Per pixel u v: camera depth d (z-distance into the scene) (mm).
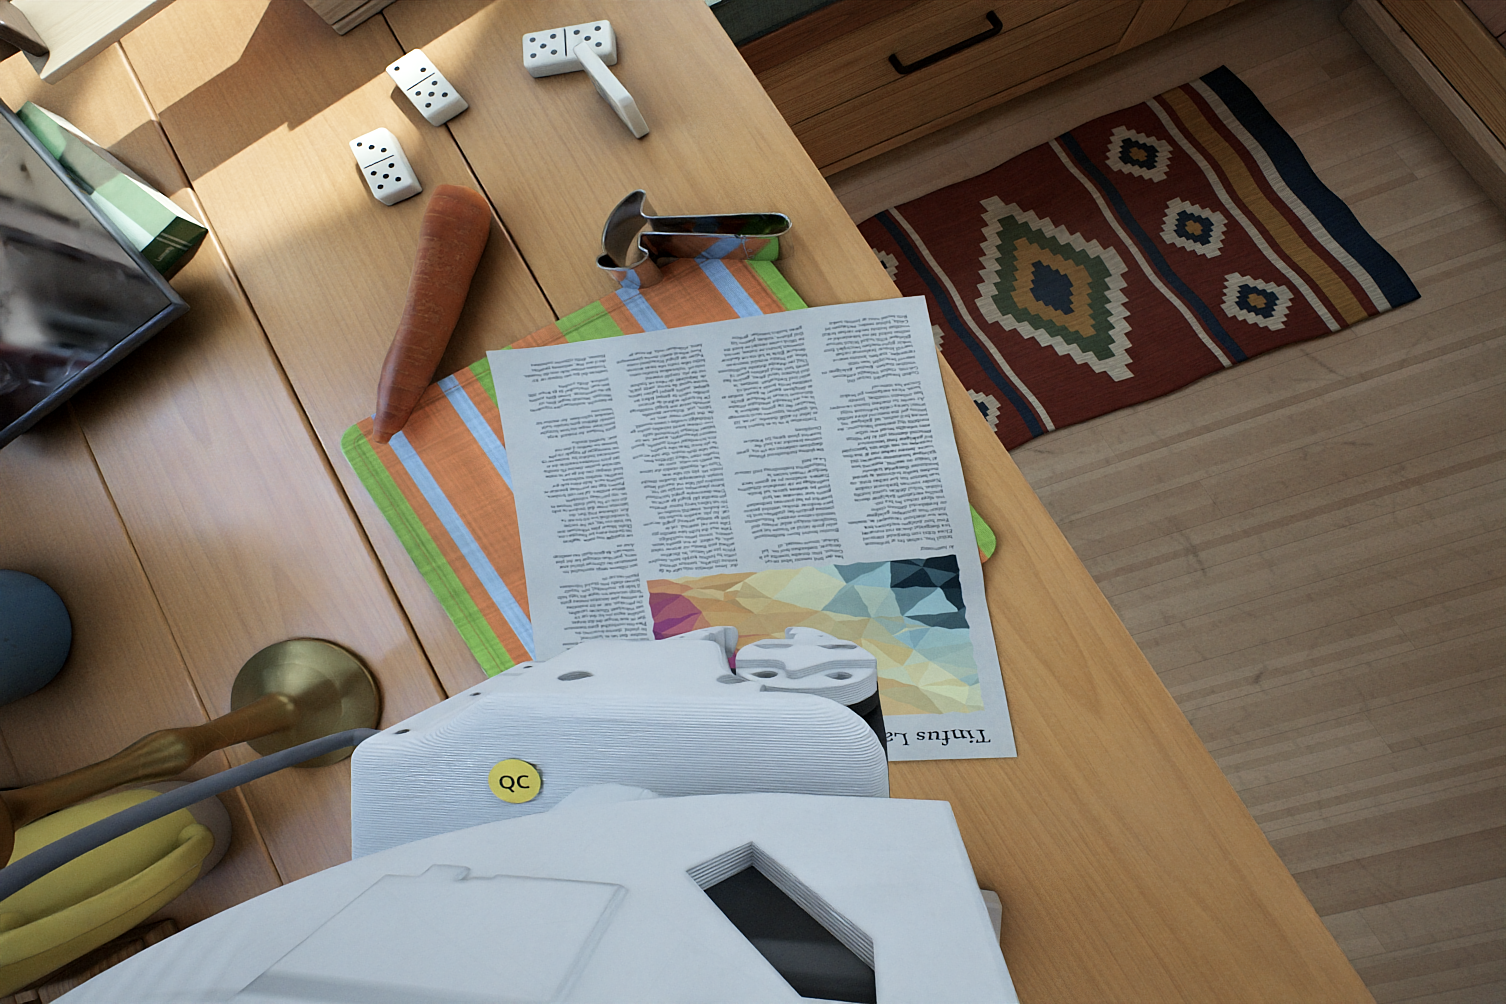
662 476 240
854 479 228
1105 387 915
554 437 249
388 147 264
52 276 273
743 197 246
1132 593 900
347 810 260
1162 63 931
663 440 241
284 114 284
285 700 248
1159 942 208
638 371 244
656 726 55
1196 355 896
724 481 236
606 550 243
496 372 250
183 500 282
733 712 55
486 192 266
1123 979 209
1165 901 208
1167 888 208
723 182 247
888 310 233
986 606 222
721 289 241
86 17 246
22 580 281
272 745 257
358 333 271
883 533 226
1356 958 831
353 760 60
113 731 281
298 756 78
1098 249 928
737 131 248
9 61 313
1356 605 853
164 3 243
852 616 226
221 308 284
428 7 274
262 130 285
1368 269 865
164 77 296
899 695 225
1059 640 218
